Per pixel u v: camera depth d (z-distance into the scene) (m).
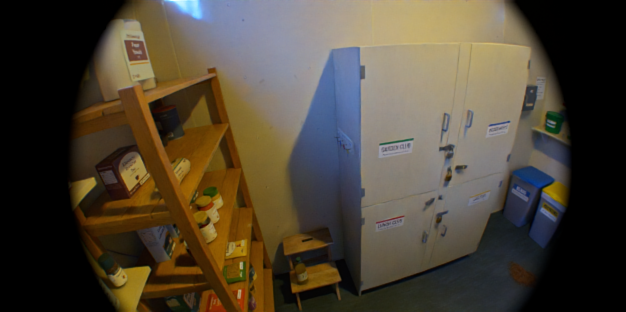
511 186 2.224
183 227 0.594
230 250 1.219
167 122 1.087
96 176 0.680
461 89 1.141
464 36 1.470
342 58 1.173
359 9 1.260
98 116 0.424
